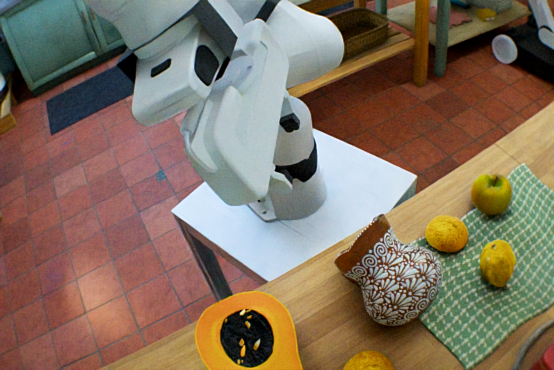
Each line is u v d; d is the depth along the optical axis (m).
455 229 0.703
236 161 0.339
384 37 2.391
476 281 0.667
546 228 0.707
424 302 0.564
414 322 0.641
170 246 1.962
